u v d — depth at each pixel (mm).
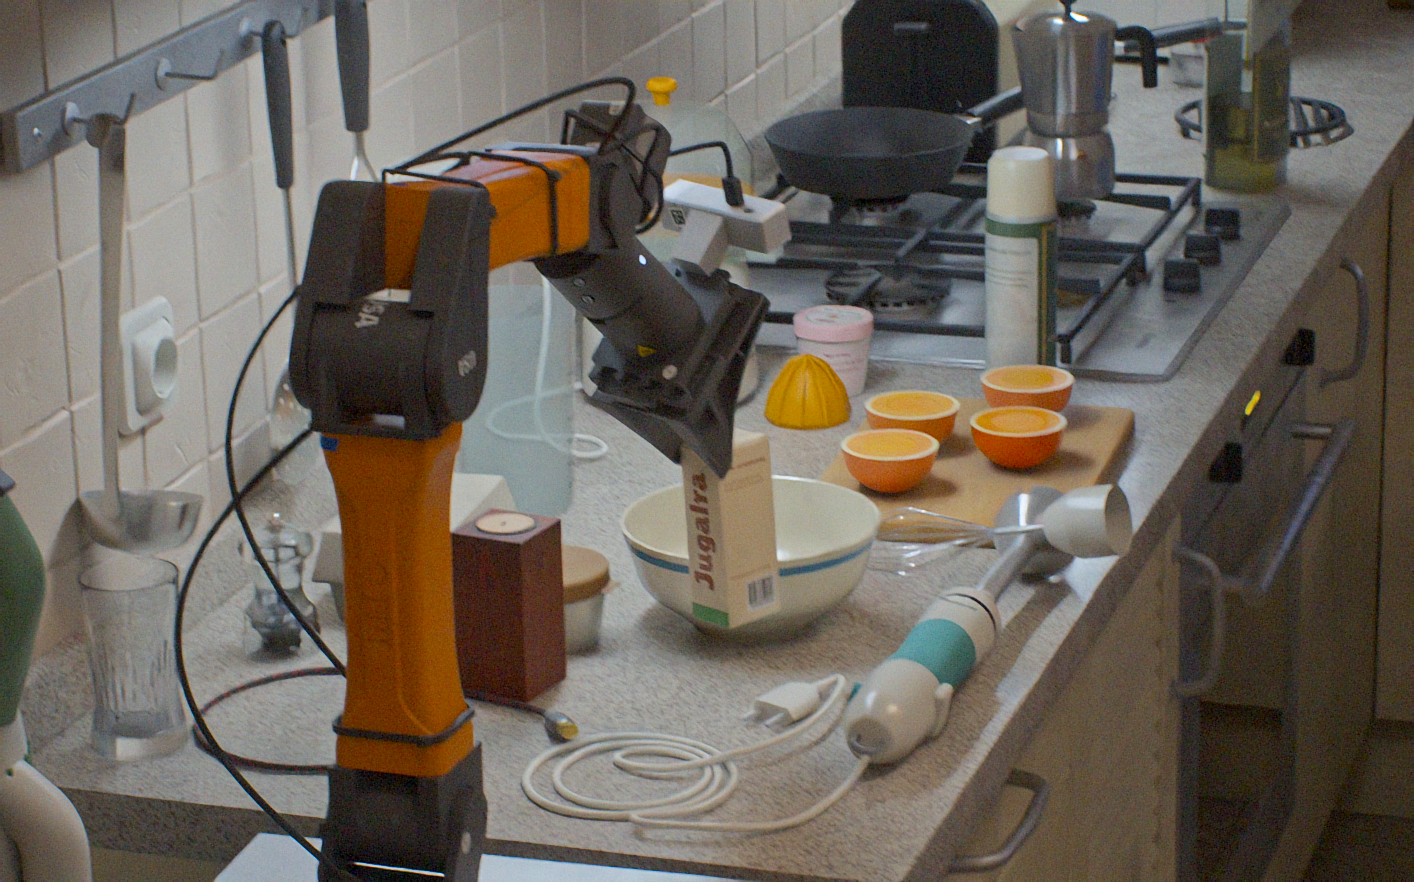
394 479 2052
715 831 2387
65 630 2602
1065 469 2981
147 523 2565
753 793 2442
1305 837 4068
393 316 2040
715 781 2449
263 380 2879
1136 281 3520
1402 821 4569
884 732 2450
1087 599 2760
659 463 3073
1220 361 3303
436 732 2097
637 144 2348
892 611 2746
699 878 2321
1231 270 3549
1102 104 3633
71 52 2545
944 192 3724
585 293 2324
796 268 3475
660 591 2670
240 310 2828
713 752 2497
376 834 2116
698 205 2414
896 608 2751
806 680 2623
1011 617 2729
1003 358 3163
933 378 3274
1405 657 4441
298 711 2590
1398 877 4420
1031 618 2726
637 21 3603
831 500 2771
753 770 2477
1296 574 3863
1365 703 4417
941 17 3902
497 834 2390
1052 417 2985
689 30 3750
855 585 2687
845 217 3742
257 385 2865
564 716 2531
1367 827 4555
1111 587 2826
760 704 2557
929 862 2373
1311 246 3648
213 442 2800
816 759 2492
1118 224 3723
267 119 2844
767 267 3484
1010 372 3101
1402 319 4319
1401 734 4542
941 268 3433
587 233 2238
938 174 3682
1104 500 2711
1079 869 2990
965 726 2540
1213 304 3444
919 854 2349
